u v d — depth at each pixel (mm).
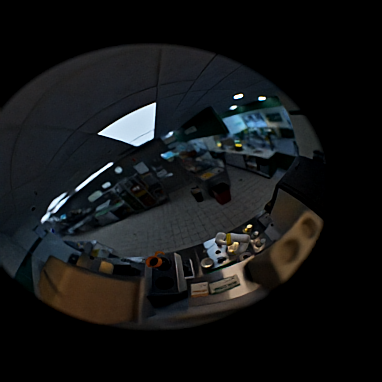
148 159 3815
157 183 4052
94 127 517
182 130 2888
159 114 863
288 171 232
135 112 580
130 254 2258
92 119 401
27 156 222
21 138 102
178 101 594
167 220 2989
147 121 953
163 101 528
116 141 1211
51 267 101
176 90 354
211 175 2335
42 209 1404
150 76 152
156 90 319
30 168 318
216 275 229
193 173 3054
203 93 429
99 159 1659
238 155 2535
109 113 434
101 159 1783
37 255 477
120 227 3976
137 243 2615
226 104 894
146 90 295
